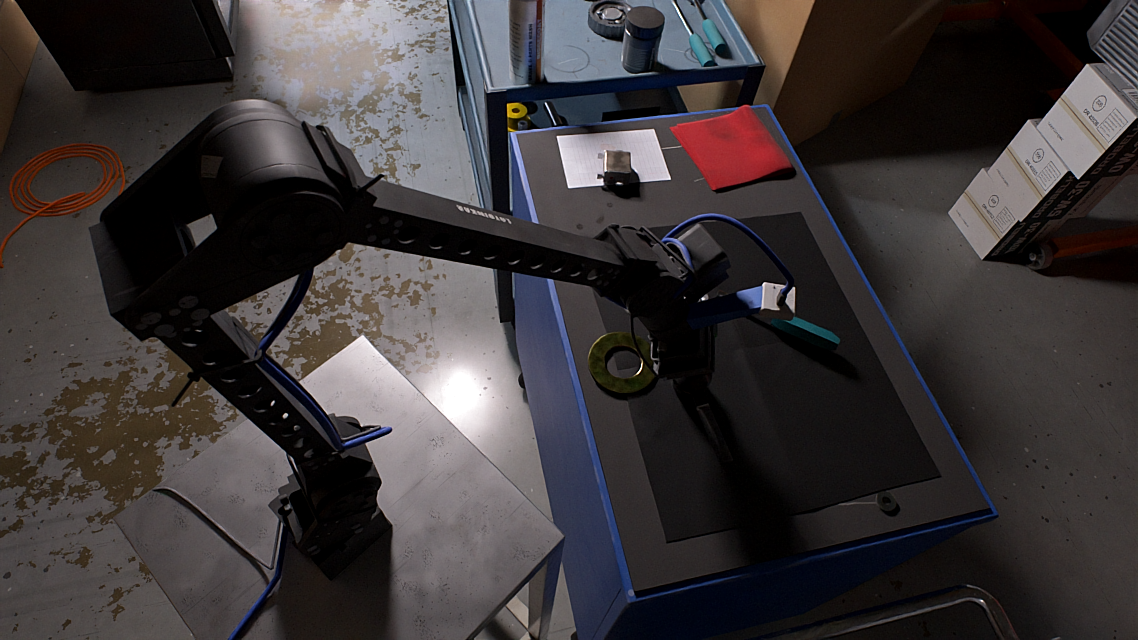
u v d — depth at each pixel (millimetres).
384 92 2552
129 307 356
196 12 2285
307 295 2030
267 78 2560
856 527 842
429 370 1915
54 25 2213
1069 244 2188
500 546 811
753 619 1316
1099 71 1774
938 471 888
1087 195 1990
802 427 912
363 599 770
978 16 2954
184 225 411
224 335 438
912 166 2494
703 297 849
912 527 850
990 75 2831
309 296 2029
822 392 944
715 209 1125
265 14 2777
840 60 2241
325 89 2543
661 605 869
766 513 844
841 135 2566
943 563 1696
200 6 2270
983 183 2196
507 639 1545
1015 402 1965
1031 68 2876
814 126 2499
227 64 2464
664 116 1252
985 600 845
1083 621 1637
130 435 1759
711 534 827
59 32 2235
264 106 388
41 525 1622
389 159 2361
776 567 814
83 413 1785
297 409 546
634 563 803
